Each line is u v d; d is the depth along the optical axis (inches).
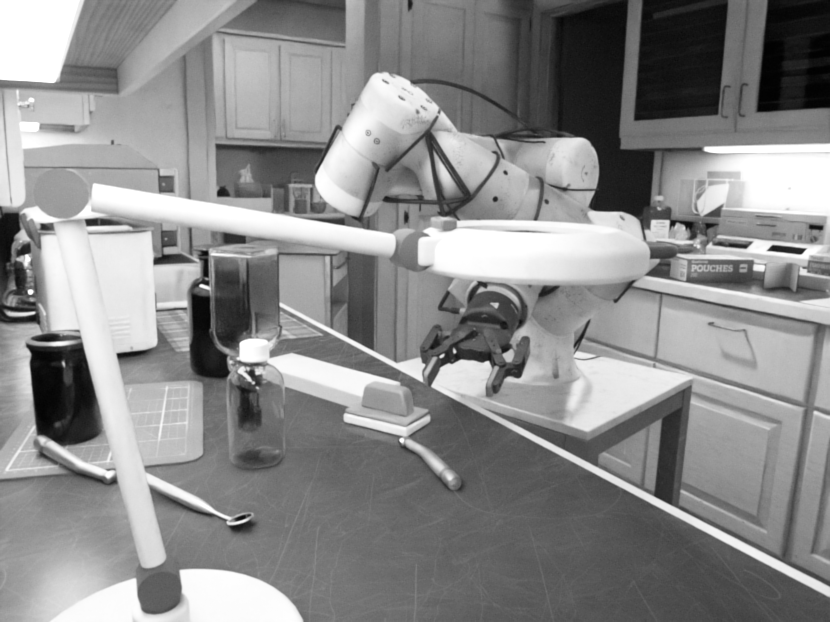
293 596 19.51
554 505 25.37
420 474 27.84
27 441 29.86
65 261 13.62
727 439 79.20
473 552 22.06
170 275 83.49
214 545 22.11
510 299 36.36
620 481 27.50
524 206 34.79
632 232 37.14
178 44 30.72
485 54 132.52
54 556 21.14
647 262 16.89
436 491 26.35
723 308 78.36
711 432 81.09
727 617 18.83
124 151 88.10
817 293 76.79
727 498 79.76
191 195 109.67
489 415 34.96
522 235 15.84
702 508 82.98
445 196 34.12
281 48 179.97
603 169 148.92
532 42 138.41
